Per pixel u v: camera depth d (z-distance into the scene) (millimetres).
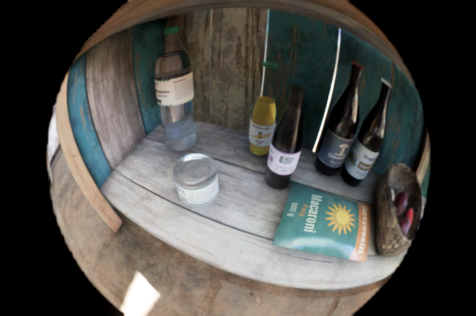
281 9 245
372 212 338
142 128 492
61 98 126
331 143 368
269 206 363
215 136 519
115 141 396
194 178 331
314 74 403
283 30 352
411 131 319
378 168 477
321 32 313
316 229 278
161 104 374
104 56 242
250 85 492
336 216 288
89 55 182
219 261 277
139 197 358
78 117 241
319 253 260
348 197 380
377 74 304
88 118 278
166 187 384
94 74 241
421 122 252
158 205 350
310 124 501
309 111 477
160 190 376
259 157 465
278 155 333
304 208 315
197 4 203
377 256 243
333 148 369
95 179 342
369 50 270
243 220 339
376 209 317
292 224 298
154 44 392
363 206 321
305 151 490
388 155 429
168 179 400
